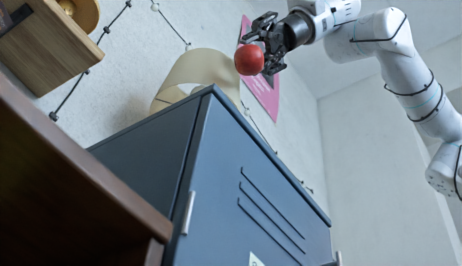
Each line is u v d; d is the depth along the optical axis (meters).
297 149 1.810
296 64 2.304
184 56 0.944
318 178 1.888
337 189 1.882
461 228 3.147
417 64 0.958
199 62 0.899
